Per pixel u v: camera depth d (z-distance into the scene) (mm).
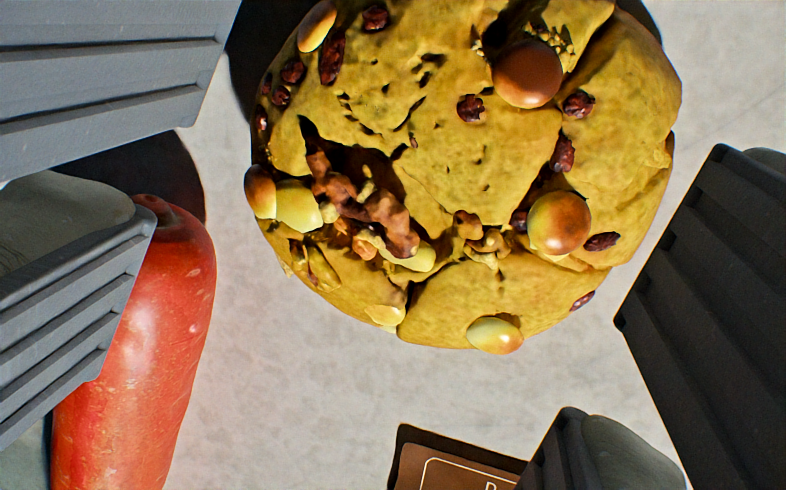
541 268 167
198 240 208
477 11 157
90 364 85
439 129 160
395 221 164
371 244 171
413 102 161
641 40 164
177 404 224
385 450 237
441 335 181
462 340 182
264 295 232
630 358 207
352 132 168
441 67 158
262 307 233
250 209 224
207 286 210
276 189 179
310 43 169
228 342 241
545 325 180
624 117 158
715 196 70
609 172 159
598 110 157
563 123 158
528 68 152
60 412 217
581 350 210
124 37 59
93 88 58
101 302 79
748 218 62
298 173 177
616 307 203
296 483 250
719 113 182
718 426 54
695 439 55
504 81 154
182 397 225
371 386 231
